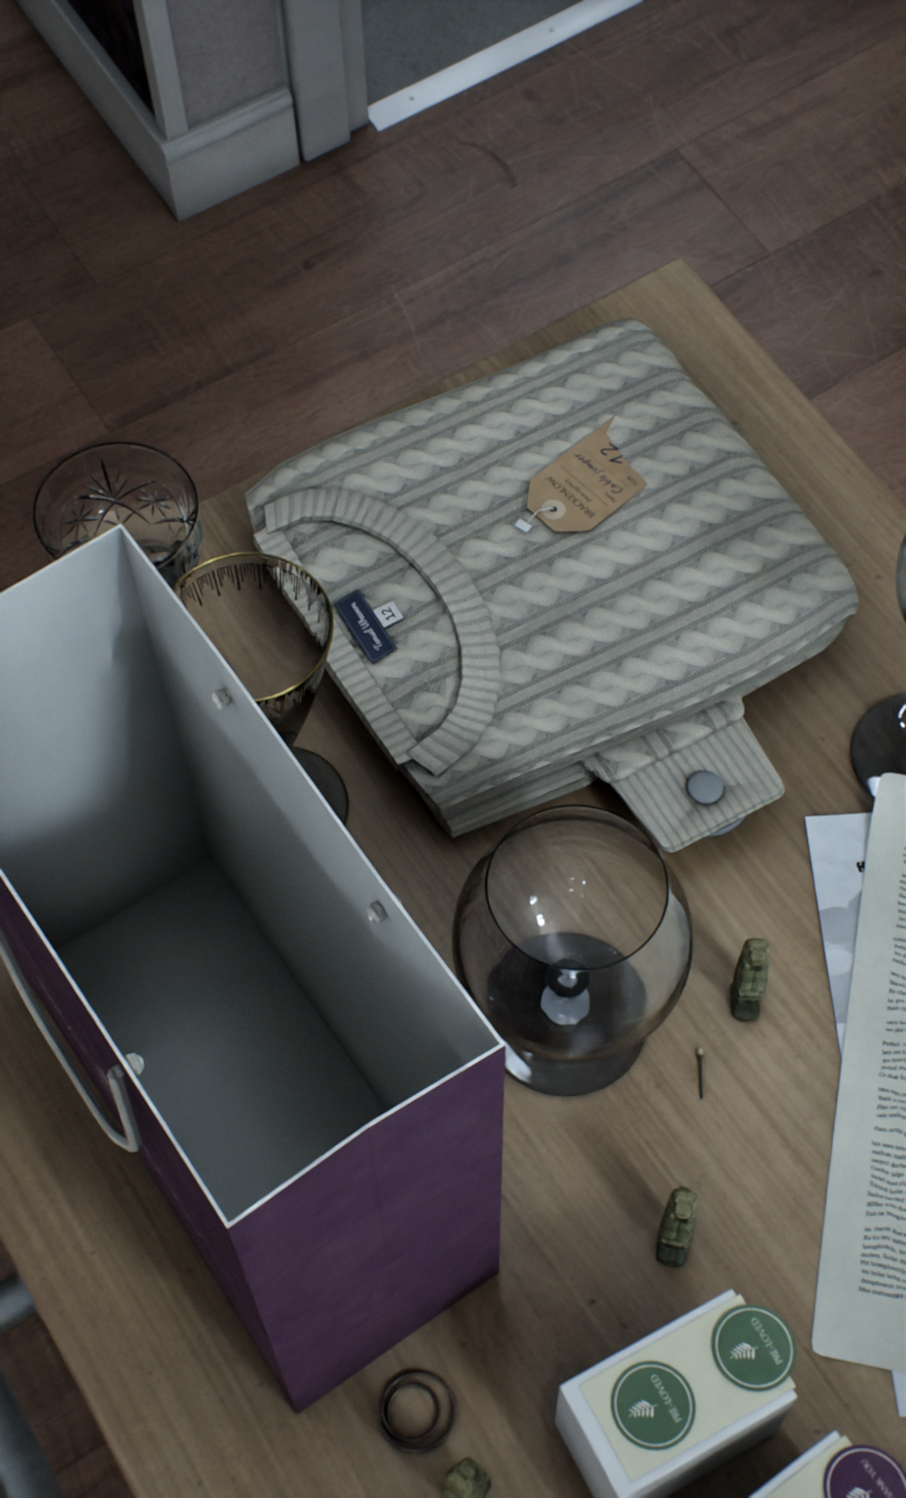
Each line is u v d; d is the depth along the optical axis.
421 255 2.454
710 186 2.497
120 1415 0.946
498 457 1.128
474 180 2.506
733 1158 0.997
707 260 2.445
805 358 2.377
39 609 0.815
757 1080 1.015
